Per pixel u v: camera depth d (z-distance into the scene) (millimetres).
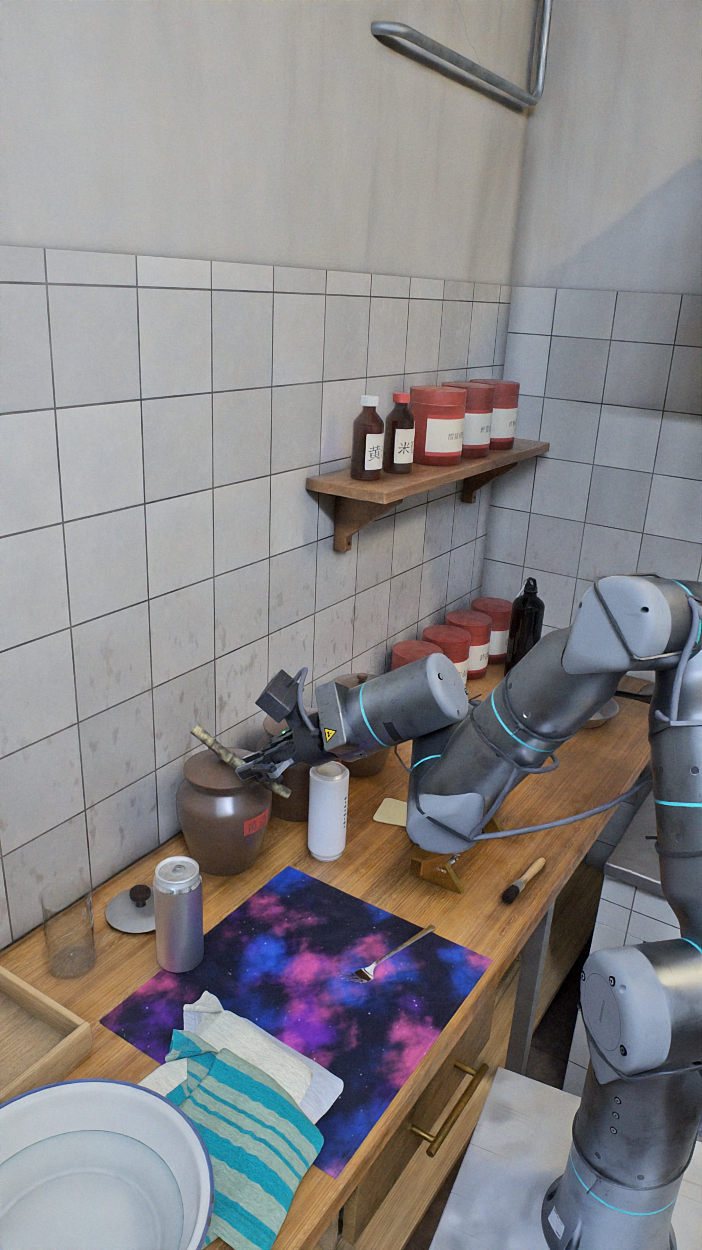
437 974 1232
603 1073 885
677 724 882
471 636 2147
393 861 1477
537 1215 1036
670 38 1815
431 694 1133
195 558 1393
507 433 1985
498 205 2003
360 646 1926
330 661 1831
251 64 1247
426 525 2059
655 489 2099
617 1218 929
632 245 1978
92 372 1134
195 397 1306
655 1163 891
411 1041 1117
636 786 1054
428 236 1775
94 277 1100
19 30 942
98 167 1073
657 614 850
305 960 1246
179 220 1206
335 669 1856
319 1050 1097
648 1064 833
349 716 1191
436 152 1724
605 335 2061
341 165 1480
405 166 1644
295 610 1673
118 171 1100
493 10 1779
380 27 1450
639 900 1704
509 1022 1922
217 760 1402
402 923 1329
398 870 1455
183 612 1400
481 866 1475
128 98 1085
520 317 2161
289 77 1320
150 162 1139
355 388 1666
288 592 1638
